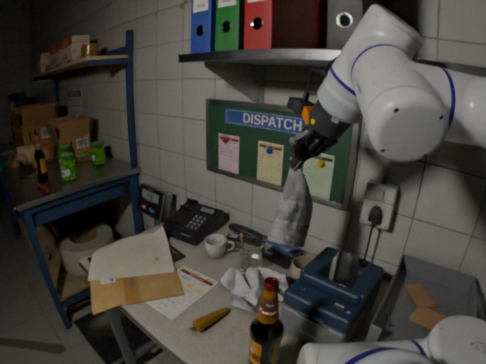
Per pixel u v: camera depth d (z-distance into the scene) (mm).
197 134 1278
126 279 875
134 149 1612
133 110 1540
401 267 821
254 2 603
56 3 2087
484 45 535
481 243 660
